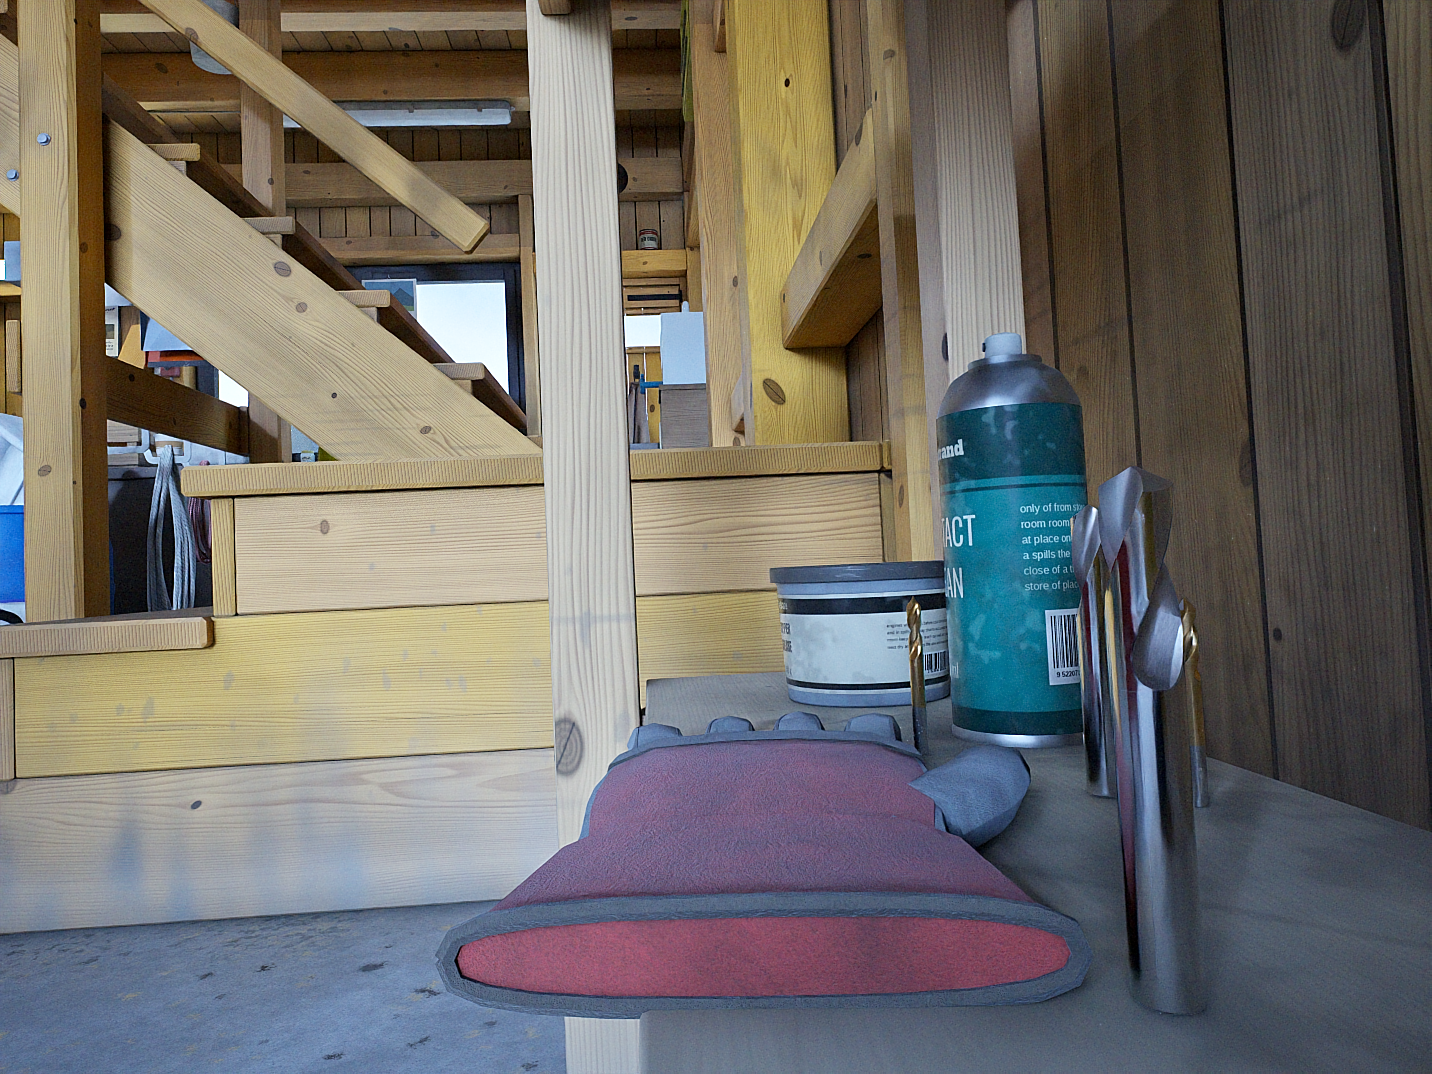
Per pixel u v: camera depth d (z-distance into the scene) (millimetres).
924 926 174
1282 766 635
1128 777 169
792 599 538
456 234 2078
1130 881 169
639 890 187
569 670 638
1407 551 524
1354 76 548
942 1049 156
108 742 1065
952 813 241
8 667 1061
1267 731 654
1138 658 169
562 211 653
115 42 4305
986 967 173
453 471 1084
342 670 1086
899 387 1065
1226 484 688
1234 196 667
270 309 2044
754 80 1923
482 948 180
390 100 4475
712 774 254
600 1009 176
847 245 1294
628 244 5330
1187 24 712
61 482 1875
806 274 1595
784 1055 157
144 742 1068
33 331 1885
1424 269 507
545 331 648
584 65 659
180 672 1074
